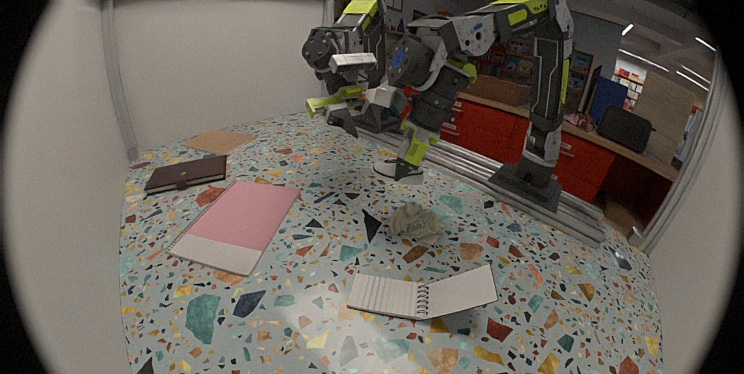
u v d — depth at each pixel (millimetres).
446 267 377
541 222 500
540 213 505
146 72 572
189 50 650
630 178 1118
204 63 713
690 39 1665
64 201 165
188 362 200
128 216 387
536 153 523
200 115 791
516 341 262
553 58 355
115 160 442
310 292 318
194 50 664
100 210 279
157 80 614
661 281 291
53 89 149
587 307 296
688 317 160
